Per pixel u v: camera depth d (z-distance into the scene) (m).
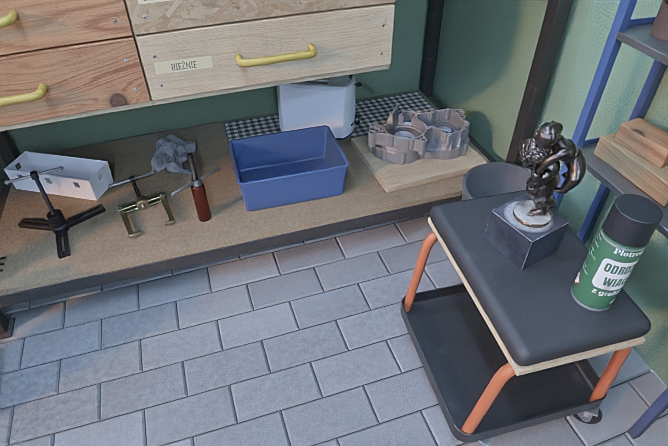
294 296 1.327
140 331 1.247
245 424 1.058
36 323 1.268
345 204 1.365
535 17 1.267
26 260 1.221
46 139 1.598
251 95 1.720
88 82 0.899
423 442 1.021
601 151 0.985
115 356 1.192
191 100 1.665
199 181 1.243
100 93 0.919
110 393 1.116
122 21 0.849
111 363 1.177
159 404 1.101
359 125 1.681
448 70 1.766
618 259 0.697
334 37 0.987
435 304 1.185
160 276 1.391
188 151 1.554
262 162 1.490
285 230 1.299
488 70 1.527
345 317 1.277
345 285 1.356
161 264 1.244
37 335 1.239
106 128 1.638
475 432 0.944
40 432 1.045
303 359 1.179
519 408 0.979
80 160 1.437
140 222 1.323
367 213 1.349
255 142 1.444
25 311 1.299
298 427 1.051
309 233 1.330
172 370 1.160
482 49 1.533
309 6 0.931
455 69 1.717
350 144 1.594
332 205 1.363
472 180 1.349
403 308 1.133
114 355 1.194
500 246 0.874
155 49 0.898
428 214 1.576
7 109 0.885
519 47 1.358
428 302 1.190
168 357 1.188
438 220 0.961
